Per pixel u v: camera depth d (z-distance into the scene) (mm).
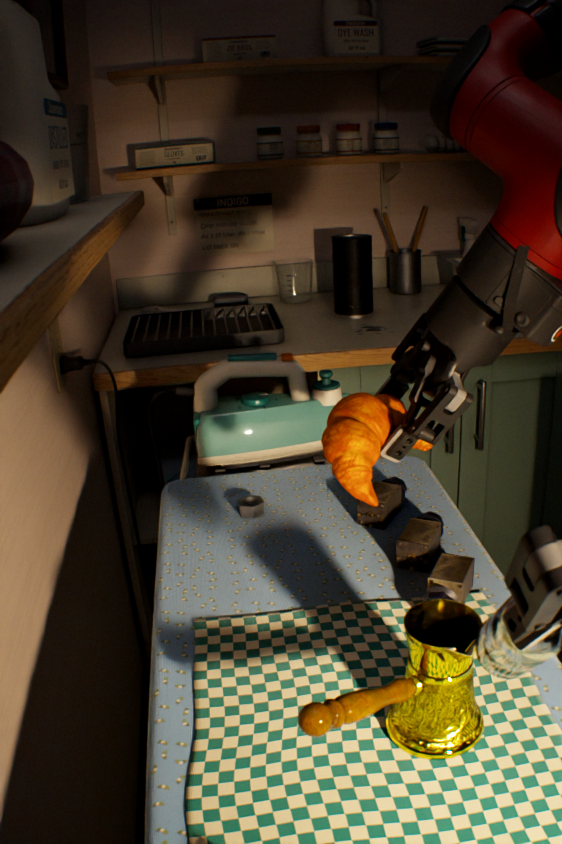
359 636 694
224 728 588
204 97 1893
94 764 1137
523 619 293
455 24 1879
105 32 1785
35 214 580
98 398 1665
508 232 562
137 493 1961
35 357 1089
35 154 564
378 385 1637
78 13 1627
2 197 339
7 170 345
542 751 536
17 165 360
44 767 854
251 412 1068
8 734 744
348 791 519
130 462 1880
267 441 1072
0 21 507
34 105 553
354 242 1750
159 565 836
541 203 539
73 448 1323
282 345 1631
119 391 1797
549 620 293
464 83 562
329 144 1985
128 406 1954
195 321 1869
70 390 1344
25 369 1023
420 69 1883
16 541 892
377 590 764
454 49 1735
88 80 1787
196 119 1915
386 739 567
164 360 1579
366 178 2035
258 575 803
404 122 1982
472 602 729
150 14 1781
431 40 1744
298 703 613
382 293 2079
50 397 1171
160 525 924
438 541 818
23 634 866
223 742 573
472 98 557
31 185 383
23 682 834
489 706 591
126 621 1713
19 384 983
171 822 498
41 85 559
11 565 858
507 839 462
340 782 528
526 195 547
